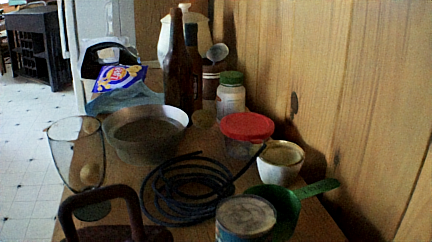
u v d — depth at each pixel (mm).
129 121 688
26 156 2206
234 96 727
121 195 363
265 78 780
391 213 365
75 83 2083
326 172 534
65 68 3483
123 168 602
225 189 548
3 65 4208
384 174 380
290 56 634
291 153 577
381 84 375
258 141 587
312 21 530
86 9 1902
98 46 1048
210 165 616
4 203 1697
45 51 3249
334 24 465
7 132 2547
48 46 3213
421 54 300
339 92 475
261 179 565
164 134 709
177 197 527
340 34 453
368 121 409
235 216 344
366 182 420
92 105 834
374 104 394
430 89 293
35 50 3492
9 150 2271
